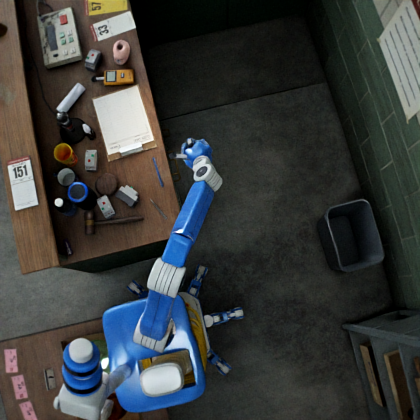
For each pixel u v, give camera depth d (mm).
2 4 2148
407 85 2157
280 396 2943
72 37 2270
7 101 2072
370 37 2399
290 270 3062
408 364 2045
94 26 2342
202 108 3221
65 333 2269
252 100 3231
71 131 2232
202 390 1768
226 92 3239
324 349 2988
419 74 2021
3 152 2037
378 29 2285
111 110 2270
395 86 2280
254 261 3070
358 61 2641
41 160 2237
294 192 3138
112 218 2198
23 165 2017
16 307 3017
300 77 3259
